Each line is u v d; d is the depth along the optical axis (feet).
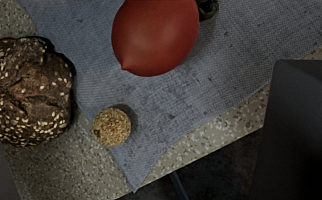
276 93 0.243
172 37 0.605
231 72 0.773
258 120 0.777
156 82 0.843
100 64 0.897
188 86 0.816
